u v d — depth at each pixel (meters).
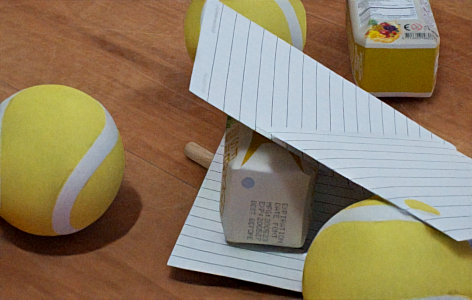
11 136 0.487
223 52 0.517
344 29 0.716
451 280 0.414
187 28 0.621
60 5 0.753
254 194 0.487
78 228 0.509
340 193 0.548
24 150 0.484
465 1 0.752
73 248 0.518
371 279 0.411
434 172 0.501
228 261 0.495
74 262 0.508
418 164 0.505
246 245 0.507
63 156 0.485
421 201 0.442
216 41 0.521
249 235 0.498
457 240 0.411
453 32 0.711
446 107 0.628
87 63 0.679
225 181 0.495
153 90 0.649
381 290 0.410
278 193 0.486
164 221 0.535
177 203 0.548
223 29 0.536
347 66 0.672
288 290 0.490
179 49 0.694
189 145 0.580
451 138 0.599
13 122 0.490
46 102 0.494
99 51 0.693
